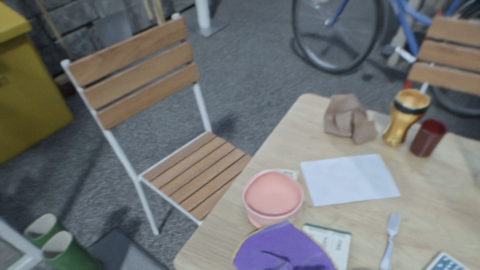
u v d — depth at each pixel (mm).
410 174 679
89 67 794
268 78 2225
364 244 581
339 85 2179
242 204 633
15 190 1644
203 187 1042
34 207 1582
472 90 1007
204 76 2238
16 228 1511
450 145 730
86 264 1120
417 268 554
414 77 1044
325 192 649
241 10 2826
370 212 622
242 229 599
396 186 660
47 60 2150
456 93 2129
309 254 558
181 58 969
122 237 1474
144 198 1190
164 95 989
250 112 2011
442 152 717
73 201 1604
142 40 857
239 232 595
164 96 990
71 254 1034
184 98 2092
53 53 2158
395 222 601
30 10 1933
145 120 1964
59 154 1794
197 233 594
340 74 2255
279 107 2040
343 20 2721
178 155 1126
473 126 1937
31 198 1615
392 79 2221
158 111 2015
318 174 678
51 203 1597
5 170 1724
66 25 2137
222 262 560
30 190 1645
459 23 901
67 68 761
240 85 2177
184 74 1004
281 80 2211
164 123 1949
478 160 703
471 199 641
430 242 584
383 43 2502
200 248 576
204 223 607
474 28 896
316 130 759
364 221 610
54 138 1870
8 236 1226
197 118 1976
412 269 553
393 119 675
